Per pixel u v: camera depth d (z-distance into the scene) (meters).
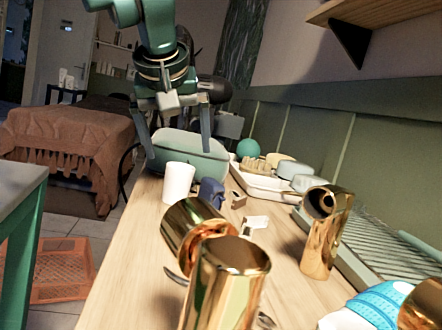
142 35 0.359
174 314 0.255
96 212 2.228
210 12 5.003
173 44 0.364
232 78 3.229
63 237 1.646
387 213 0.635
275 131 1.357
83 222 2.051
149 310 0.253
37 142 1.988
